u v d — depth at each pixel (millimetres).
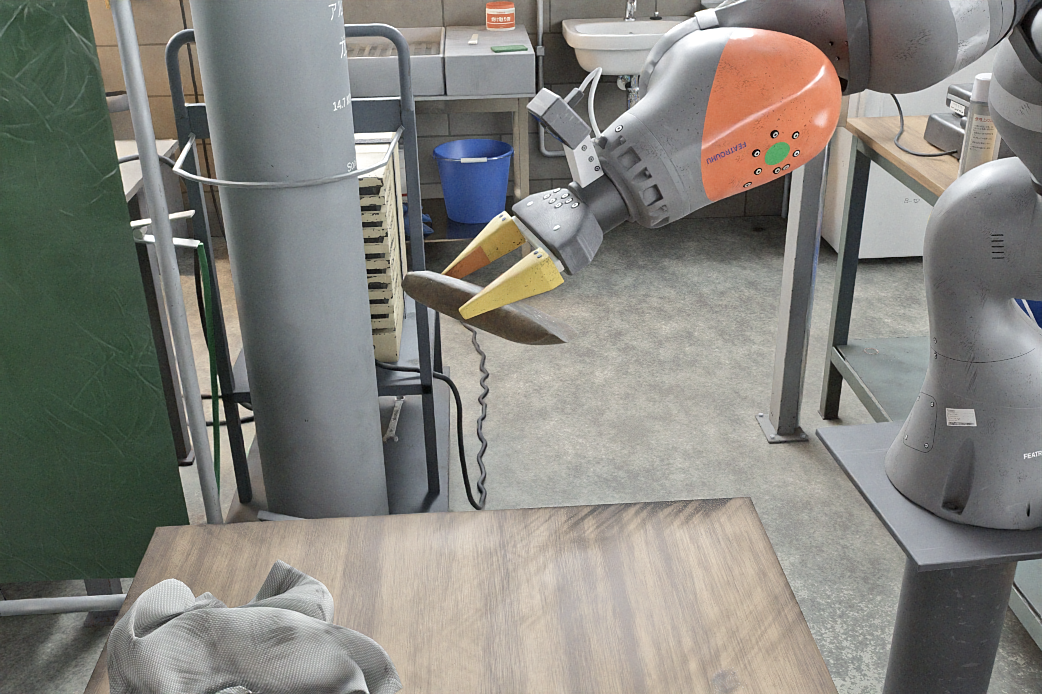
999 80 1081
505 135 4213
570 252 837
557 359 3240
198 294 2512
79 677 2028
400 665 879
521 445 2780
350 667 823
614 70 3752
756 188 4379
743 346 3299
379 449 2030
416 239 2028
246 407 2794
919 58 879
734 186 880
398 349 2252
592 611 937
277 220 1720
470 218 3906
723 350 3275
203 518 2503
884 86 925
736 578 975
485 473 2634
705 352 3265
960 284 1251
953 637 1450
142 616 845
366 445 1977
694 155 850
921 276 3796
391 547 1028
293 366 1840
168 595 861
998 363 1264
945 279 1263
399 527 1057
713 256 4017
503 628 918
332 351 1848
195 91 3856
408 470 2374
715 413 2917
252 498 2283
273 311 1796
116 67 4002
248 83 1622
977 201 1213
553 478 2633
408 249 4148
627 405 2967
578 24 3903
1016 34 1036
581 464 2690
